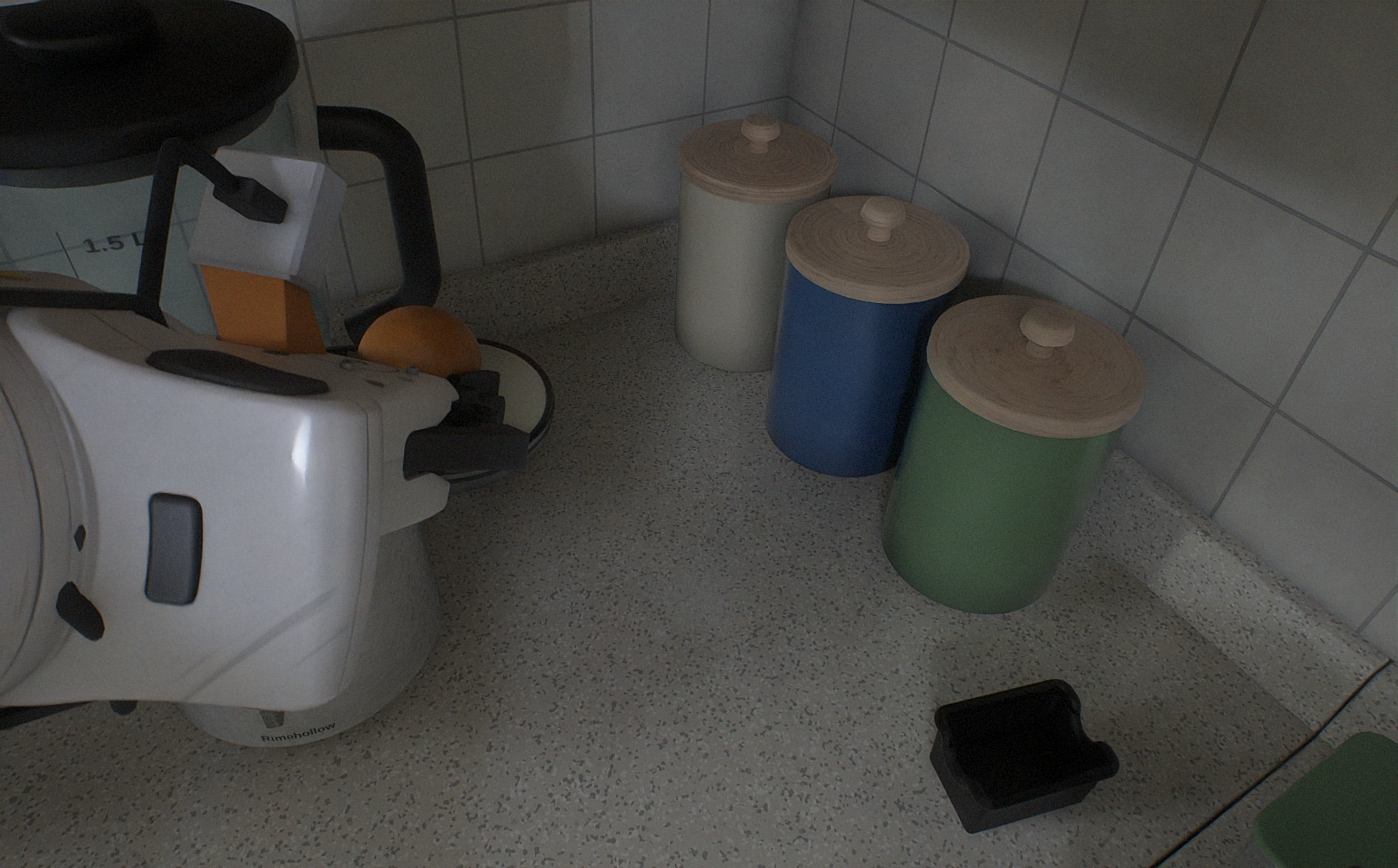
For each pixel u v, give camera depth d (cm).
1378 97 44.8
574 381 79.6
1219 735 56.8
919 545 61.6
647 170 82.3
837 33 77.1
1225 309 55.3
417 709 55.7
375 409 18.4
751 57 80.9
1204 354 57.5
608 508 68.7
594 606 62.0
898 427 69.4
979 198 69.5
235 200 24.6
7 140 29.1
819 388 67.0
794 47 82.5
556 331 84.8
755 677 58.5
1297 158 48.8
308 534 17.5
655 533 67.1
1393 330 47.4
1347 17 44.8
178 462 17.0
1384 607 52.3
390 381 27.7
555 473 71.1
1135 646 61.6
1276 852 43.5
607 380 79.9
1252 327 54.2
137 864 47.9
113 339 17.7
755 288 75.3
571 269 82.5
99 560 17.1
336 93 64.6
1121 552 66.5
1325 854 43.5
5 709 18.9
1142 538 64.4
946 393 54.4
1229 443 57.9
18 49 32.2
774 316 77.6
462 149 72.1
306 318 27.9
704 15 76.1
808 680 58.5
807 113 83.8
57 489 16.2
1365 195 46.5
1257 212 51.7
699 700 57.1
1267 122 49.6
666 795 52.4
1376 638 53.3
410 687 56.8
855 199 68.7
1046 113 61.9
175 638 17.6
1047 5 59.1
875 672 59.2
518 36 69.0
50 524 16.0
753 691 57.7
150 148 30.8
